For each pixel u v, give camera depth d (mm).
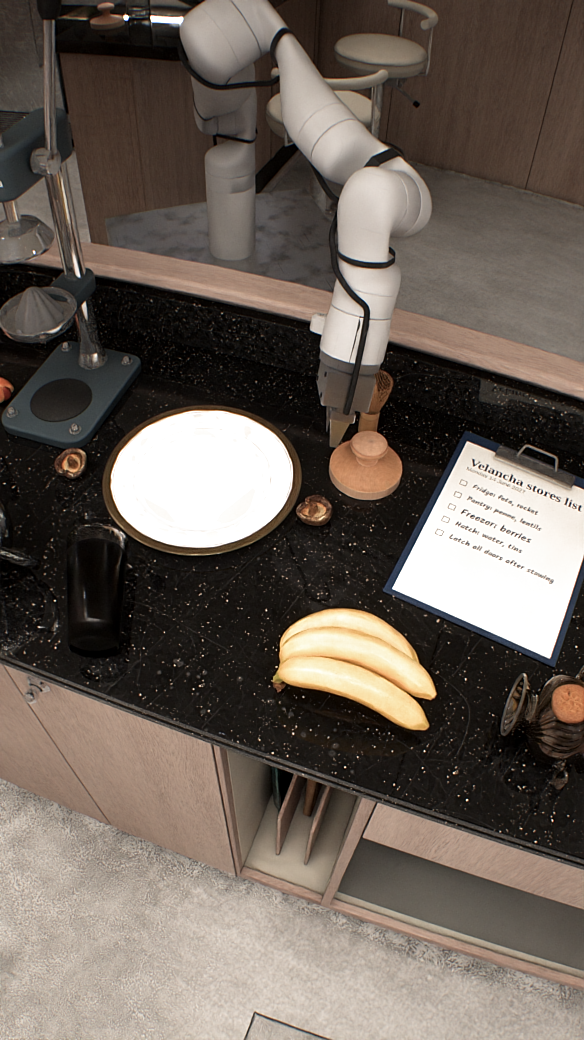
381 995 1467
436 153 3232
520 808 768
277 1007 1447
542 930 1481
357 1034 1424
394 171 677
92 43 1683
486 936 1473
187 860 1599
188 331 1102
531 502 982
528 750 772
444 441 1040
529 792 777
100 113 1893
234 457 996
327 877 1530
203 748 901
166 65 1907
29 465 990
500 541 945
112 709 903
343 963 1499
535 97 2840
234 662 845
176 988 1458
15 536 926
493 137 3067
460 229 2985
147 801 1250
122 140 1952
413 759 793
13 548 916
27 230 780
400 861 1553
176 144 2159
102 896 1550
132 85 1795
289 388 1084
